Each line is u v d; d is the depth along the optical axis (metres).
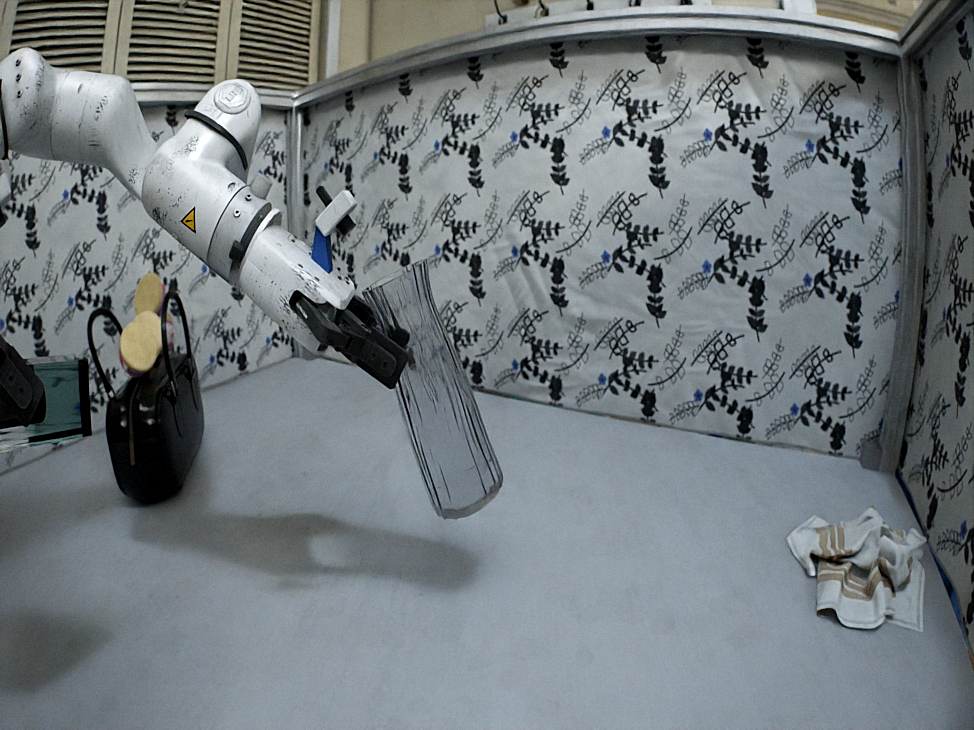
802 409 0.760
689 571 0.512
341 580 0.510
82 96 0.286
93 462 0.685
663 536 0.582
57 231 0.666
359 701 0.358
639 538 0.583
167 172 0.336
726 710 0.326
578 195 0.905
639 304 0.891
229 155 0.388
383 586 0.507
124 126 0.340
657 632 0.430
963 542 0.345
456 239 1.066
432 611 0.474
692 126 0.767
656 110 0.798
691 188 0.792
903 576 0.381
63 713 0.229
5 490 0.511
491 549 0.576
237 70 1.348
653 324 0.883
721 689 0.349
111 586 0.414
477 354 1.103
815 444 0.751
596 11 0.765
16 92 0.201
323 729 0.324
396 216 1.137
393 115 1.088
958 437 0.397
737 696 0.337
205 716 0.304
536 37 0.834
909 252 0.560
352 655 0.408
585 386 0.974
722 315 0.813
